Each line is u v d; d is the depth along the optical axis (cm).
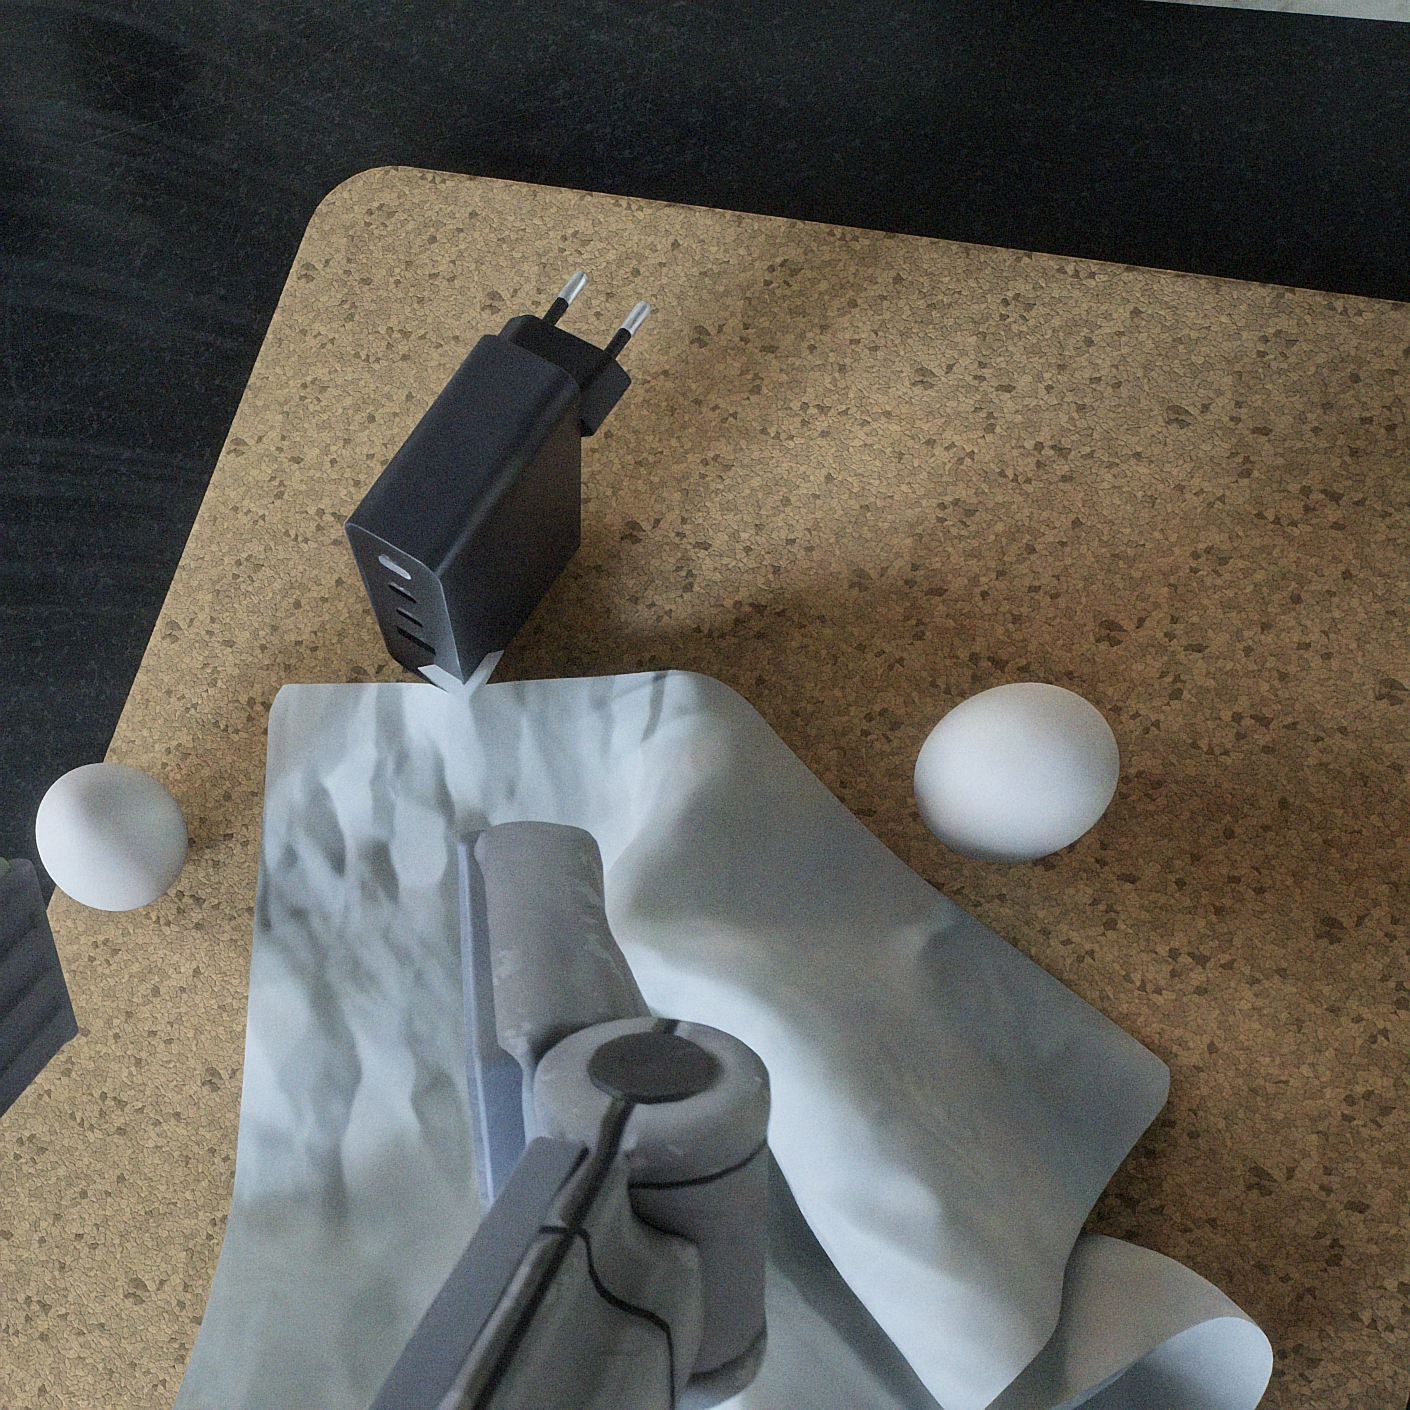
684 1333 7.6
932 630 34.5
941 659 34.3
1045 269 35.5
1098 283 35.1
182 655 39.7
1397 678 31.6
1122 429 34.3
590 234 39.0
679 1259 7.6
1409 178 34.2
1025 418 34.9
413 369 39.6
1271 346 33.8
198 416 41.6
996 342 35.5
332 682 38.3
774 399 36.7
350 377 40.1
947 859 33.3
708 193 38.9
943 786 29.6
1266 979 31.1
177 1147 36.8
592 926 10.3
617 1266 7.4
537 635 37.1
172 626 39.9
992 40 37.6
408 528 29.4
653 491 37.0
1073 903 32.4
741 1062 8.1
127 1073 37.6
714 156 39.0
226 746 38.7
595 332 38.4
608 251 38.8
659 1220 7.8
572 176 40.1
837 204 37.8
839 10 39.0
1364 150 34.6
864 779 34.2
